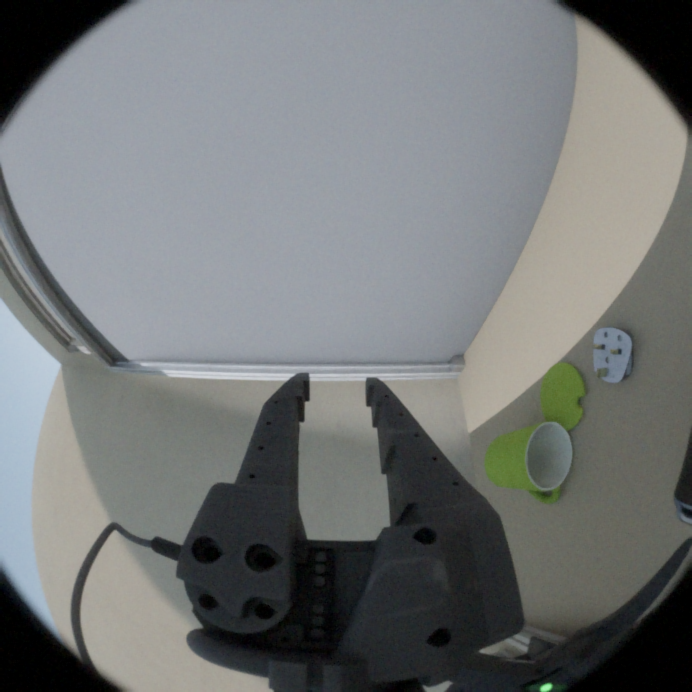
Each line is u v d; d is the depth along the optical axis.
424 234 0.314
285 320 0.459
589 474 0.171
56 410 0.678
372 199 0.276
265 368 0.579
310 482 0.645
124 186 0.212
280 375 0.567
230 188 0.253
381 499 0.618
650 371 0.110
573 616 0.077
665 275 0.082
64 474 0.524
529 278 0.308
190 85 0.131
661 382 0.094
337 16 0.087
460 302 0.418
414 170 0.241
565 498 0.199
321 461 0.679
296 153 0.225
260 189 0.259
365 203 0.280
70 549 0.335
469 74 0.131
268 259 0.348
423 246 0.330
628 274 0.131
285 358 0.565
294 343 0.518
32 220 0.168
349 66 0.142
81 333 0.445
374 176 0.250
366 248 0.336
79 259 0.285
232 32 0.087
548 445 0.250
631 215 0.107
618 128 0.067
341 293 0.407
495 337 0.417
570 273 0.222
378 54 0.128
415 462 0.064
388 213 0.291
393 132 0.205
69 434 0.630
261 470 0.060
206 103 0.157
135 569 0.406
